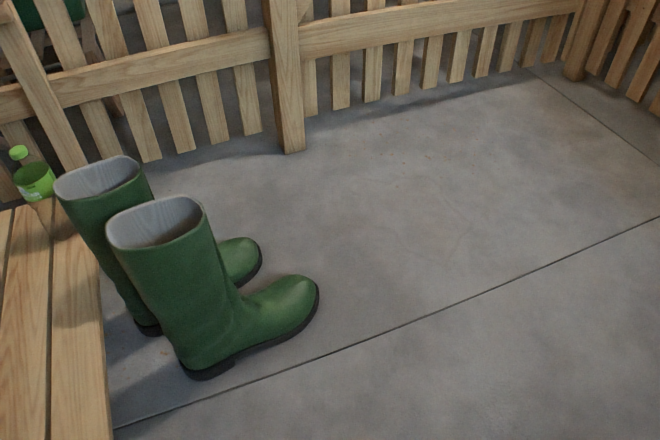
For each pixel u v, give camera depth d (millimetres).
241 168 1189
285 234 1025
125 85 954
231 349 773
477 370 785
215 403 757
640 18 1200
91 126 1015
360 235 1017
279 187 1134
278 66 1036
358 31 1093
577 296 884
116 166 676
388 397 758
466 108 1362
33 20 1275
